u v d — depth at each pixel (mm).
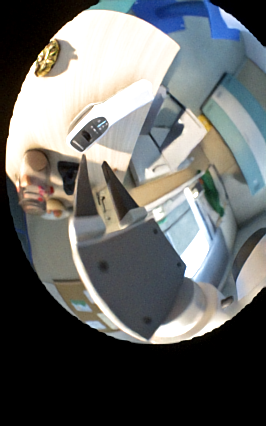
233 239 1070
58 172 209
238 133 1010
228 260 696
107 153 311
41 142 102
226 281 489
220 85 1027
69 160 218
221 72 888
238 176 1392
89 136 163
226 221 1208
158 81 195
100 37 53
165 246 80
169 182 1012
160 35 90
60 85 71
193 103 1367
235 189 1462
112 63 111
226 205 1425
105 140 262
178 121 531
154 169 797
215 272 548
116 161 378
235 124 1021
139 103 169
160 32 84
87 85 117
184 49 550
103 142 263
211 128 1767
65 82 76
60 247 245
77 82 96
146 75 169
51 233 243
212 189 1140
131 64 132
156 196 845
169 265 62
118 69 129
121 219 94
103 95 157
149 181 829
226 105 1064
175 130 567
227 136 1185
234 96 892
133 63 132
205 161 1837
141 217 94
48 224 254
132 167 776
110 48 83
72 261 252
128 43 90
